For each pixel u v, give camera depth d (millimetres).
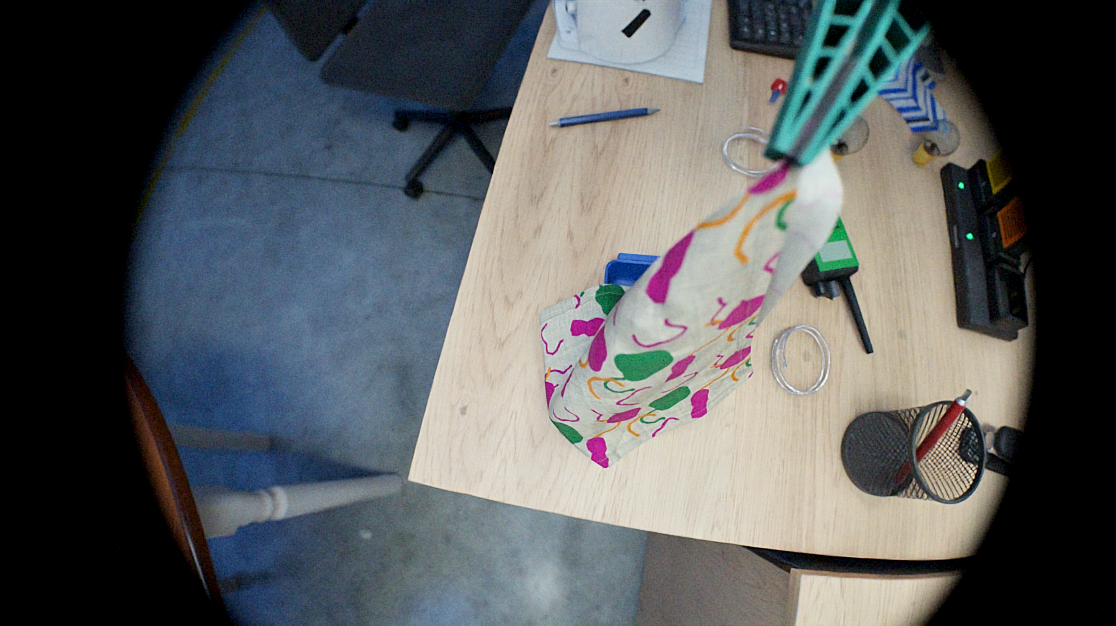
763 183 124
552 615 956
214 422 1093
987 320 381
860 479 345
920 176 463
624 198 450
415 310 1195
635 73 507
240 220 1299
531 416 381
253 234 1281
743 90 500
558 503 358
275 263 1246
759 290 191
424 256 1247
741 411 381
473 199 1306
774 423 377
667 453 370
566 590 974
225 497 469
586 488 362
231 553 982
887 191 455
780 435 374
